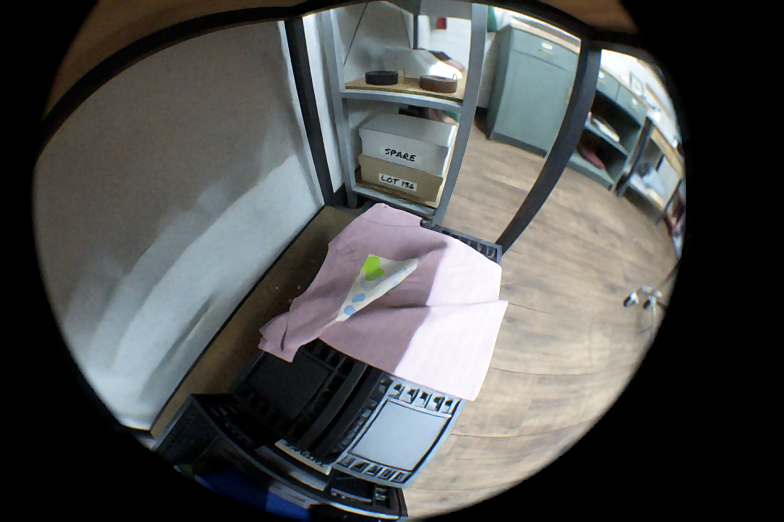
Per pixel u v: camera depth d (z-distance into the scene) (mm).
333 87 499
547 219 674
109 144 115
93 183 97
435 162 566
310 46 412
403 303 307
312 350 262
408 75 585
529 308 428
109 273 125
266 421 149
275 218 521
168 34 108
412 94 441
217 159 319
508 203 780
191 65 199
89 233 91
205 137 281
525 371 280
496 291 290
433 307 280
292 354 249
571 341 269
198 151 276
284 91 408
